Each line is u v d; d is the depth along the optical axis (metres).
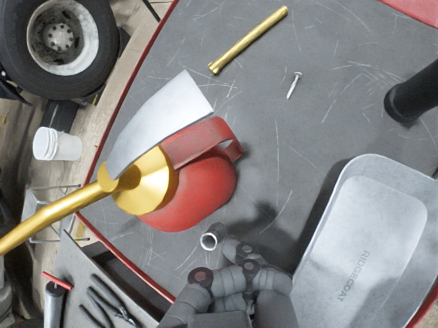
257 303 0.094
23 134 2.035
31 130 1.960
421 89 0.111
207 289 0.095
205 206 0.118
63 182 1.669
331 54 0.182
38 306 1.846
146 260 0.230
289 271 0.181
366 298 0.145
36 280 1.827
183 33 0.237
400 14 0.157
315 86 0.185
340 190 0.162
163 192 0.093
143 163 0.094
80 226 1.561
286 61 0.196
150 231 0.230
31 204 1.069
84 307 0.357
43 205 1.772
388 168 0.134
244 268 0.108
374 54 0.168
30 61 0.923
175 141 0.102
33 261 1.841
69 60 1.322
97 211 0.259
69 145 1.472
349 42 0.177
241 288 0.101
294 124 0.190
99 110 1.575
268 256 0.188
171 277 0.218
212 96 0.218
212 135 0.100
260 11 0.208
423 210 0.136
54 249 1.683
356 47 0.174
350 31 0.176
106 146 0.261
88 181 0.268
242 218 0.199
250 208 0.197
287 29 0.197
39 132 1.352
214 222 0.207
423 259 0.123
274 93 0.198
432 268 0.110
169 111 0.061
